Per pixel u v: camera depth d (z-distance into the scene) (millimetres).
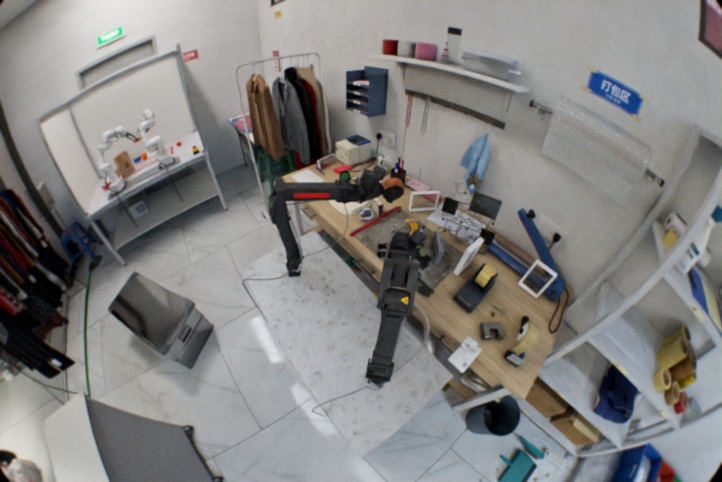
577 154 613
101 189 1644
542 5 500
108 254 1961
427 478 907
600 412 609
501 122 952
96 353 1164
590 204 759
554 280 886
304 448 1041
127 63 1450
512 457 913
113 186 1458
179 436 842
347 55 1485
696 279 268
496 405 1094
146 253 2013
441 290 977
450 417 1166
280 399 1244
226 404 1172
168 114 2107
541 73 686
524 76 753
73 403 345
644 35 238
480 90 953
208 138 2698
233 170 3154
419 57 958
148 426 669
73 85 1044
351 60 1485
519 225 1123
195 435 982
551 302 904
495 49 780
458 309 910
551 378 839
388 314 554
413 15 962
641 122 430
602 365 813
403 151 1566
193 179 2596
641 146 407
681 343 344
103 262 1870
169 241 2149
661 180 391
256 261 1086
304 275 1039
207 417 1086
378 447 1060
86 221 1894
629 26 270
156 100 1906
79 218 1794
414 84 1225
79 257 1877
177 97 2069
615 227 684
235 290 1791
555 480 703
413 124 1387
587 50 476
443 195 1473
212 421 1075
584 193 767
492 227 1275
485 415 1144
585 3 358
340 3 1238
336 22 1371
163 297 1310
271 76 2553
